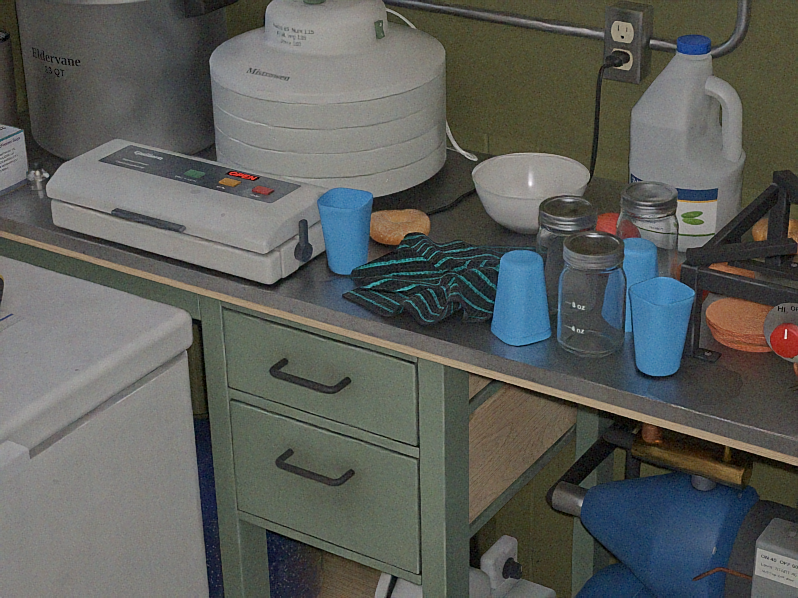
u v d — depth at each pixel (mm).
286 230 2125
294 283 2143
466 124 2535
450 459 2129
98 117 2461
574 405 2543
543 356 1956
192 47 2466
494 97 2487
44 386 2017
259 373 2234
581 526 2624
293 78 2246
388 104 2253
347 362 2137
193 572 2341
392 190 2312
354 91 2227
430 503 2158
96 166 2282
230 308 2219
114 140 2369
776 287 1850
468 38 2471
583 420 2539
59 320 2173
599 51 2359
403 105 2269
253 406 2272
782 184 2089
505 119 2492
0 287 2208
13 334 2141
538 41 2408
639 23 2258
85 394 2045
